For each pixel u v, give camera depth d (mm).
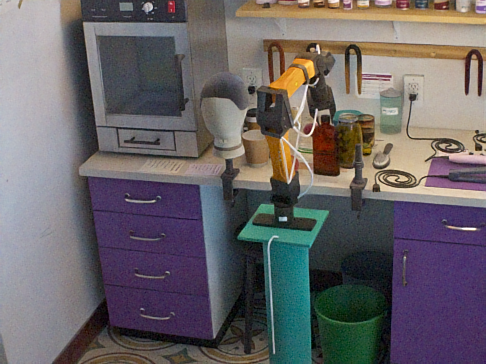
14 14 2865
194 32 3065
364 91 3389
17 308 3036
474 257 2927
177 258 3308
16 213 2988
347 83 3333
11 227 2964
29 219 3074
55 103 3184
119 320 3534
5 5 2805
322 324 3230
